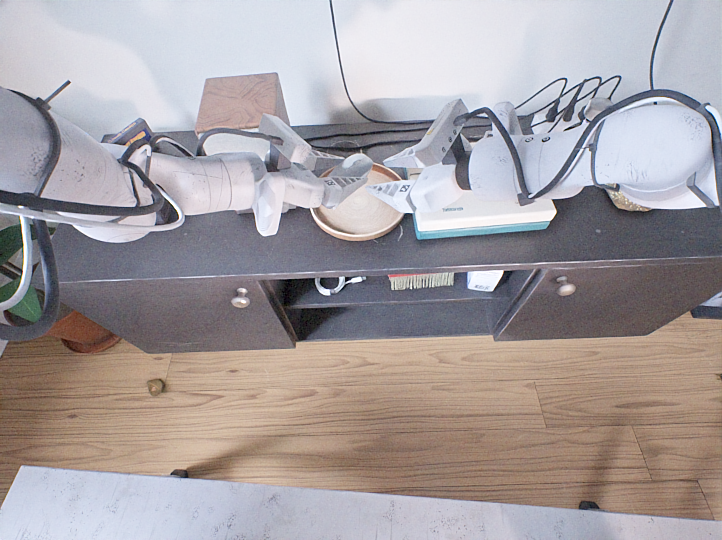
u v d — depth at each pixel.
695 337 1.122
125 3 0.701
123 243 0.731
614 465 0.954
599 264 0.682
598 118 0.335
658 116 0.301
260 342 0.989
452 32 0.760
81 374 1.127
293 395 1.073
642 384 1.056
